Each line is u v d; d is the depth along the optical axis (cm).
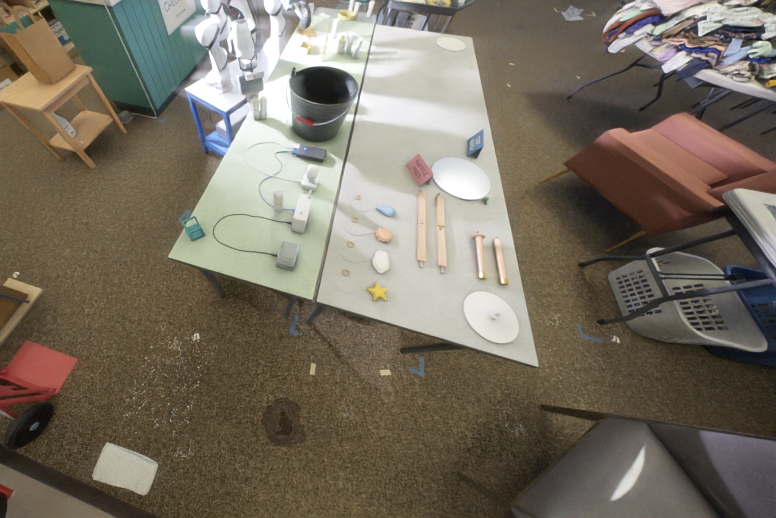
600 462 90.2
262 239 96.6
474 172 113.8
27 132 235.6
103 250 175.3
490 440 125.2
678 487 82.0
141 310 155.1
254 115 129.6
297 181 110.2
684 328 130.3
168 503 112.9
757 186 124.1
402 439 125.0
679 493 81.0
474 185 109.9
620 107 264.2
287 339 147.6
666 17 176.8
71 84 176.3
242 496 114.3
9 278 162.4
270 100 141.1
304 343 146.6
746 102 256.1
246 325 151.3
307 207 91.9
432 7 185.6
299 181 109.7
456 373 139.7
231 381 136.7
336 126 116.4
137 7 190.4
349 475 118.2
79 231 182.7
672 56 169.6
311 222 100.7
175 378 137.2
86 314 153.6
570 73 296.6
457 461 121.1
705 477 80.7
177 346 145.2
